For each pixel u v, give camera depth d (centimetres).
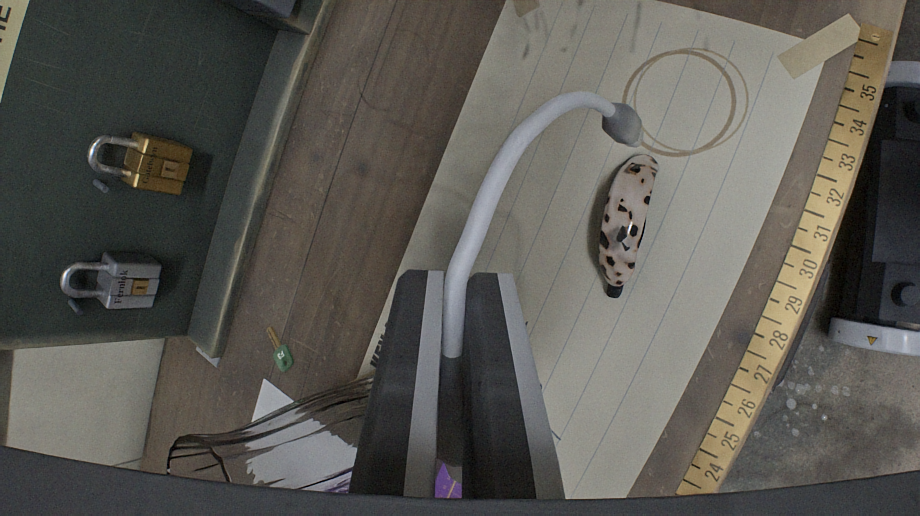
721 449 30.7
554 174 37.2
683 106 33.0
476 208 8.9
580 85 36.5
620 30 35.2
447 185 41.6
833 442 97.0
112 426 57.9
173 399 59.1
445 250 41.4
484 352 7.0
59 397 50.3
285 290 50.0
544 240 37.4
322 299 47.5
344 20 48.2
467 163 40.8
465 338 8.9
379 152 45.1
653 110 33.9
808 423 100.0
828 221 28.3
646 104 34.2
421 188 42.8
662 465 32.5
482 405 6.1
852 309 85.2
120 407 58.2
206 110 47.1
